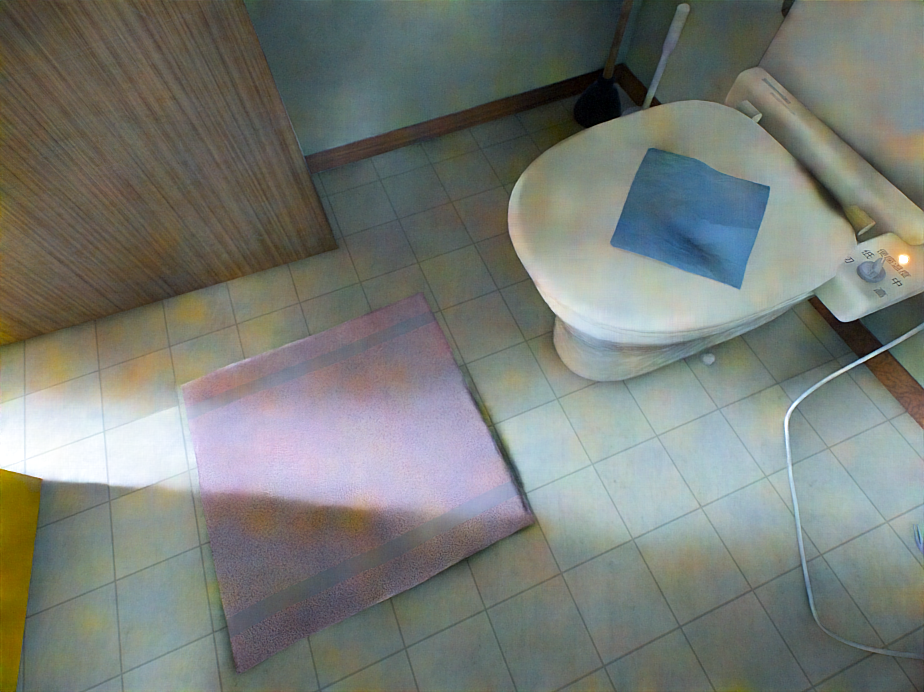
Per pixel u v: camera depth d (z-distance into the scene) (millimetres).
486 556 874
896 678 788
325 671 799
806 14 709
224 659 809
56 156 767
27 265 916
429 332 1071
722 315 595
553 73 1343
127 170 826
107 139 772
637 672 793
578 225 649
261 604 836
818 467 938
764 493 918
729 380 1022
